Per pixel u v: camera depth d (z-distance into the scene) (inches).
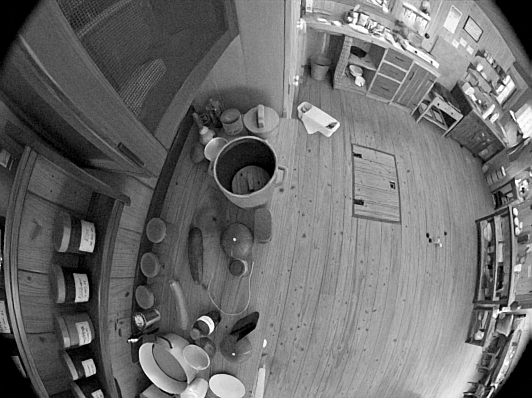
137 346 16.80
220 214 24.66
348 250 53.53
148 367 13.87
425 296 43.95
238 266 20.05
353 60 59.33
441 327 36.69
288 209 59.08
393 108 72.61
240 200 19.51
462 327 31.87
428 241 50.85
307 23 46.30
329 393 36.35
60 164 5.11
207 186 26.12
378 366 37.65
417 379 29.35
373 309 46.17
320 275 51.82
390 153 63.89
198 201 25.46
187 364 14.81
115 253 16.23
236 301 20.90
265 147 20.52
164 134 8.81
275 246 22.92
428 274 46.65
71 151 7.72
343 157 64.05
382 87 63.06
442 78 49.07
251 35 16.61
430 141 65.60
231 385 16.37
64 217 6.84
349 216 57.00
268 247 22.93
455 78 42.07
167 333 18.87
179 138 27.02
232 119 26.21
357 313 46.50
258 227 20.53
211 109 25.05
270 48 18.25
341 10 46.62
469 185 55.81
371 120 69.73
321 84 78.11
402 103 66.64
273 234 23.42
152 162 8.26
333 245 54.46
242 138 20.40
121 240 17.42
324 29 49.82
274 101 27.76
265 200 21.43
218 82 25.12
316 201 59.35
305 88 77.20
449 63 37.63
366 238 54.19
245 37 16.96
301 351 43.97
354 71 75.81
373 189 59.39
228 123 26.00
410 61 43.48
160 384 12.60
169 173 26.15
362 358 40.24
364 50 63.11
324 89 76.75
